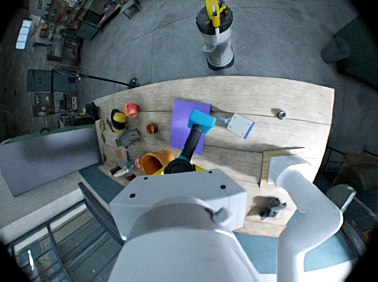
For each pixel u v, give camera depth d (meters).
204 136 0.418
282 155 0.301
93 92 2.301
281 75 0.790
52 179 0.511
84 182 0.634
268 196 0.357
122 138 0.488
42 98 1.826
